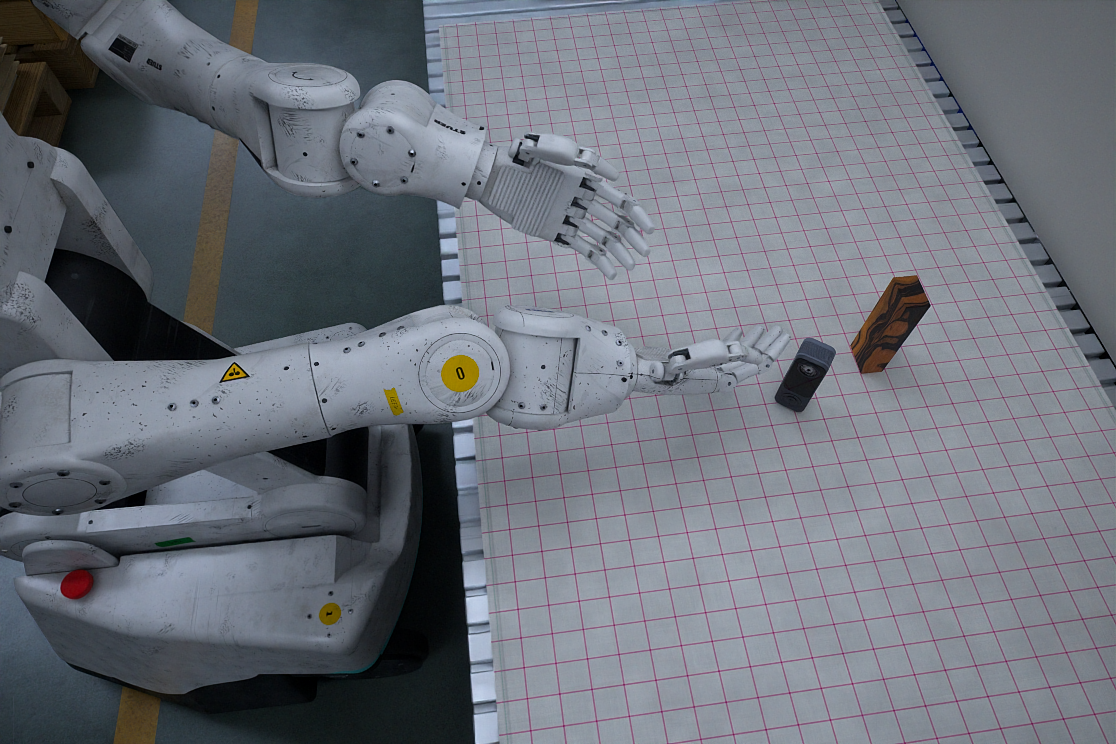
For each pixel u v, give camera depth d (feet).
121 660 3.761
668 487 2.534
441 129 2.129
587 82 3.588
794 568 2.395
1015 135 3.168
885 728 2.158
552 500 2.509
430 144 2.095
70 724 4.310
